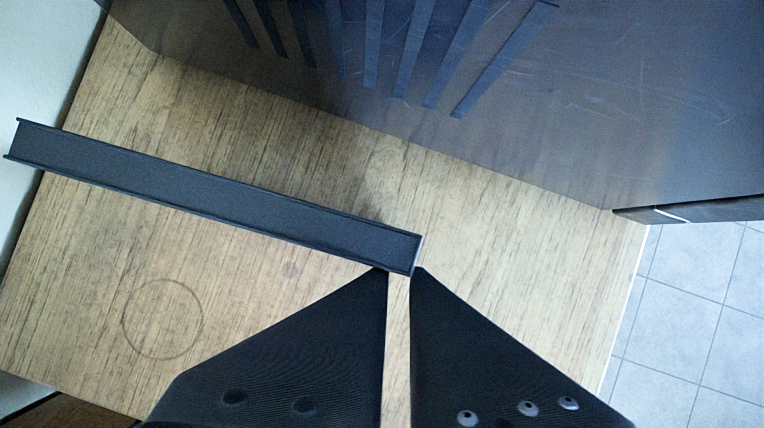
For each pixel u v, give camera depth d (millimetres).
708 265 1204
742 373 1190
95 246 322
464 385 86
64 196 324
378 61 195
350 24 170
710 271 1203
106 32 332
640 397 1177
